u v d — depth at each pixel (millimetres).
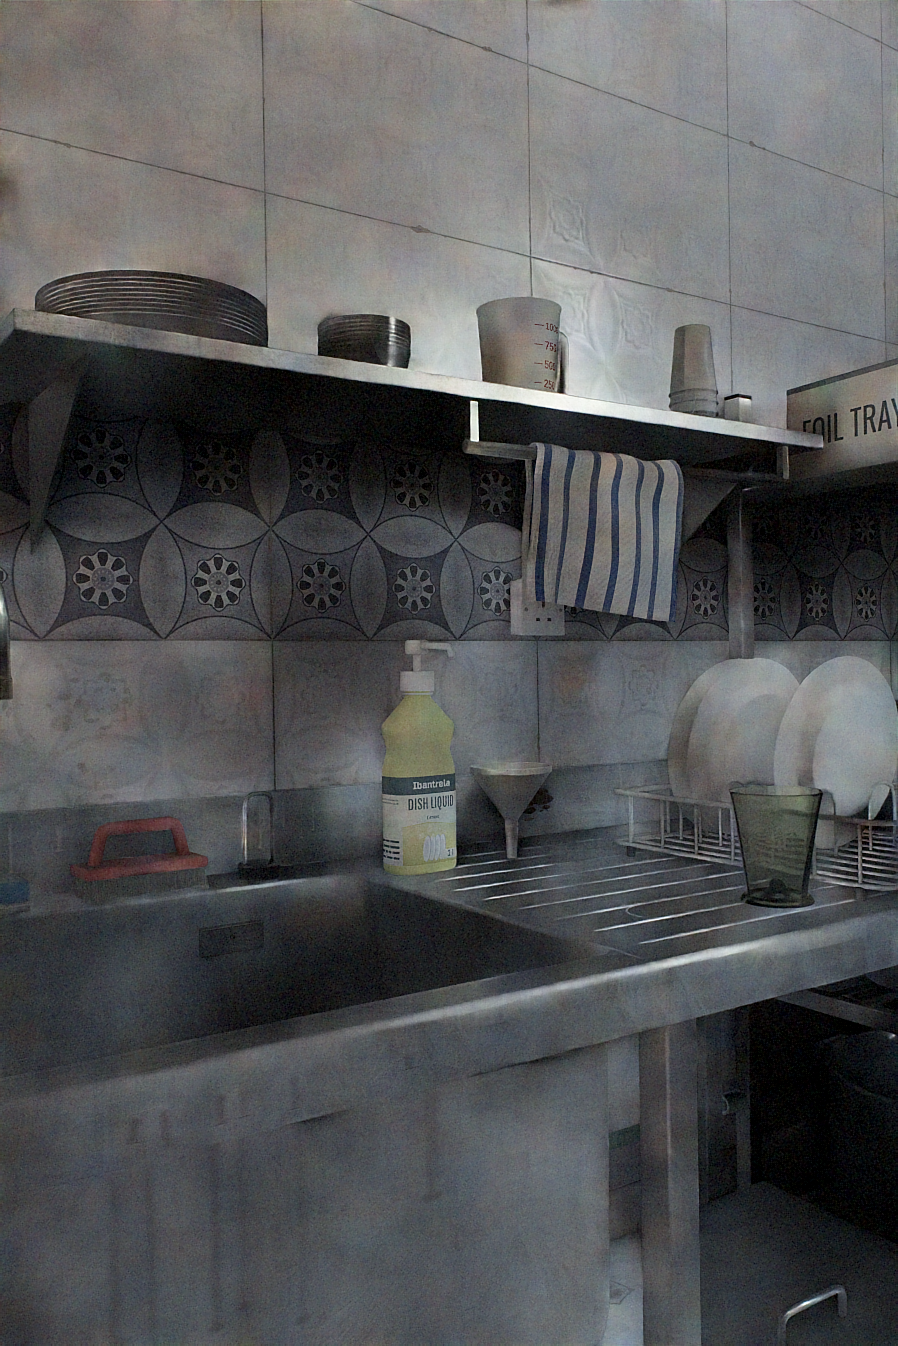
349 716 1555
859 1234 1525
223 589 1454
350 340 1316
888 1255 1470
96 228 1365
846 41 2168
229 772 1457
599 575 1417
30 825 1291
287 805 1471
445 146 1650
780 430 1614
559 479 1397
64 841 1312
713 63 1964
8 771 1305
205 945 1292
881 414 1753
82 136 1357
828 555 2130
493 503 1694
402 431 1495
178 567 1420
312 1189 828
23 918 1191
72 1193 732
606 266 1823
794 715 1361
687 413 1641
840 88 2157
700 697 1521
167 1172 767
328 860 1505
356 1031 782
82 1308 735
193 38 1435
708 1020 1839
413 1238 876
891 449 1739
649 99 1878
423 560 1624
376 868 1441
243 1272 797
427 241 1631
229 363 1153
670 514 1492
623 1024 919
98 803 1363
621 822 1795
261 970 1341
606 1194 993
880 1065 2066
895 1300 1366
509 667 1709
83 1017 1224
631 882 1320
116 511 1377
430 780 1397
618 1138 1766
